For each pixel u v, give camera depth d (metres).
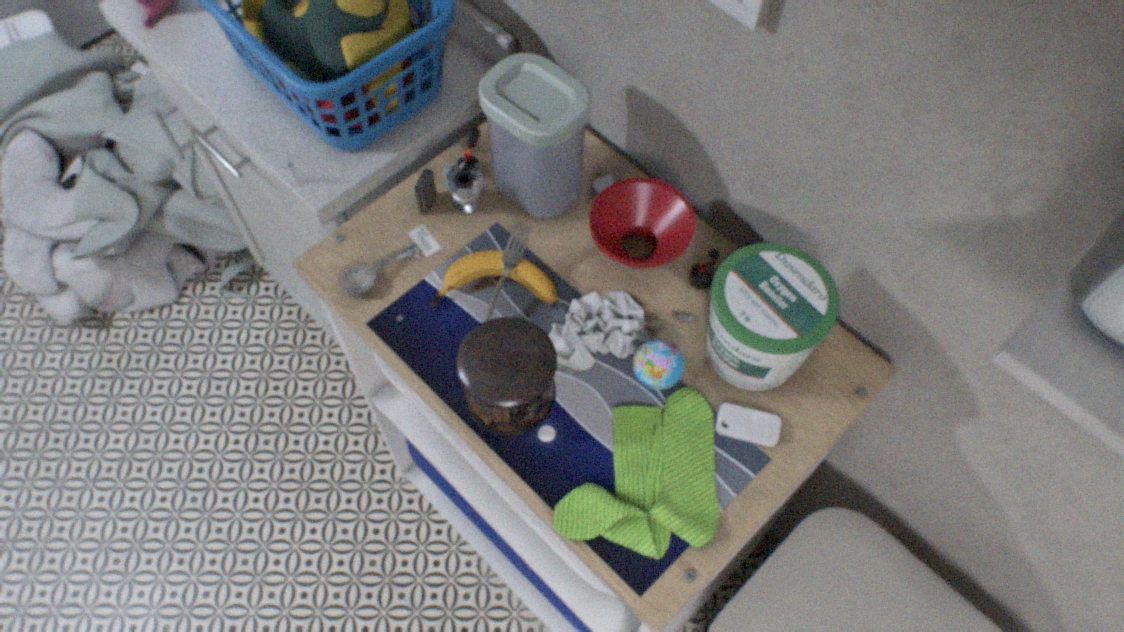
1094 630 1.220
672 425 1.081
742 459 1.070
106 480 2.001
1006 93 0.793
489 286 1.187
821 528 1.313
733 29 0.995
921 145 0.902
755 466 1.066
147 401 2.096
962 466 1.204
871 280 1.095
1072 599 1.212
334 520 1.960
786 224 1.150
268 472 2.013
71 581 1.891
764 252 1.050
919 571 1.285
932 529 1.367
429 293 1.181
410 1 1.321
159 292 2.203
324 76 1.271
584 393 1.111
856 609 1.254
